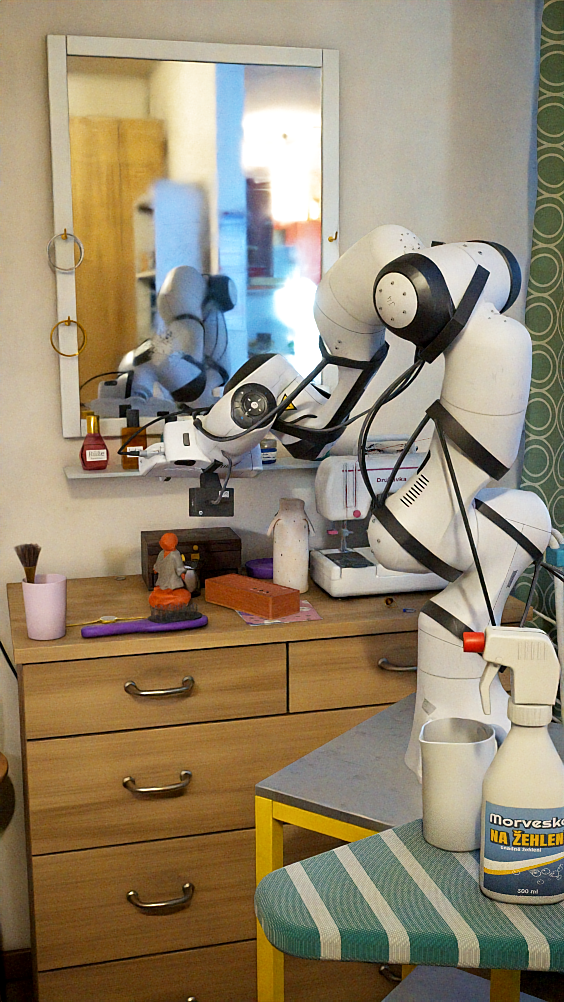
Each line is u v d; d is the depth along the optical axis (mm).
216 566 2154
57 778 1841
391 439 2126
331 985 2041
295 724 1936
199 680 1877
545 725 902
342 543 2116
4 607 2231
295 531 2079
